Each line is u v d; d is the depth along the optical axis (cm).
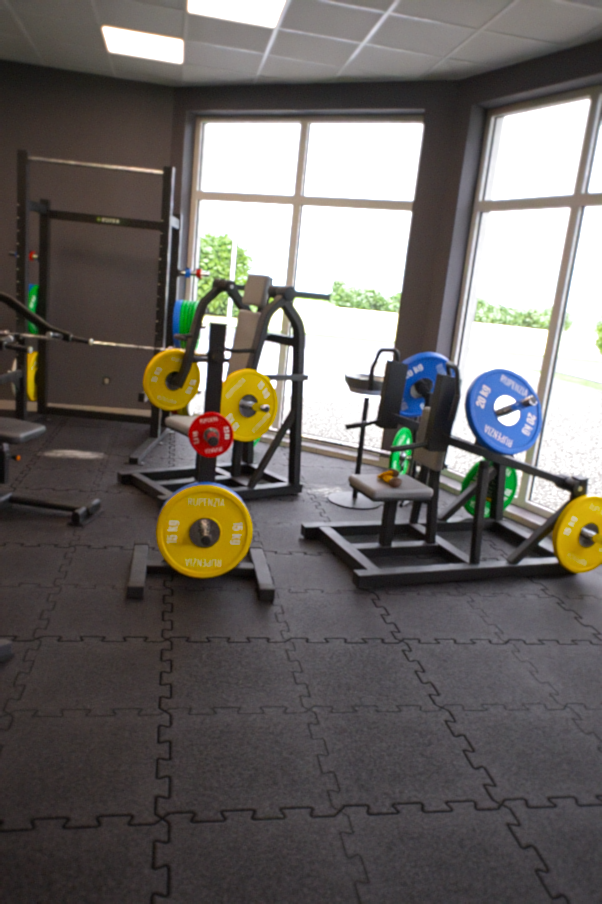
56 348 690.5
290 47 514.1
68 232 667.0
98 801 198.2
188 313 624.5
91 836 185.8
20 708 235.4
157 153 664.0
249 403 440.4
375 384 474.0
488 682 283.2
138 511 440.1
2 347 361.5
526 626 337.4
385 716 252.7
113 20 497.8
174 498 330.3
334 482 555.6
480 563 390.2
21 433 400.5
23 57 613.8
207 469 340.9
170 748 223.4
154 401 513.2
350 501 501.3
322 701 257.8
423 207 571.1
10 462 515.7
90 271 678.8
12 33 551.4
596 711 270.7
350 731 241.9
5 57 619.9
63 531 394.2
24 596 313.5
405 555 407.8
